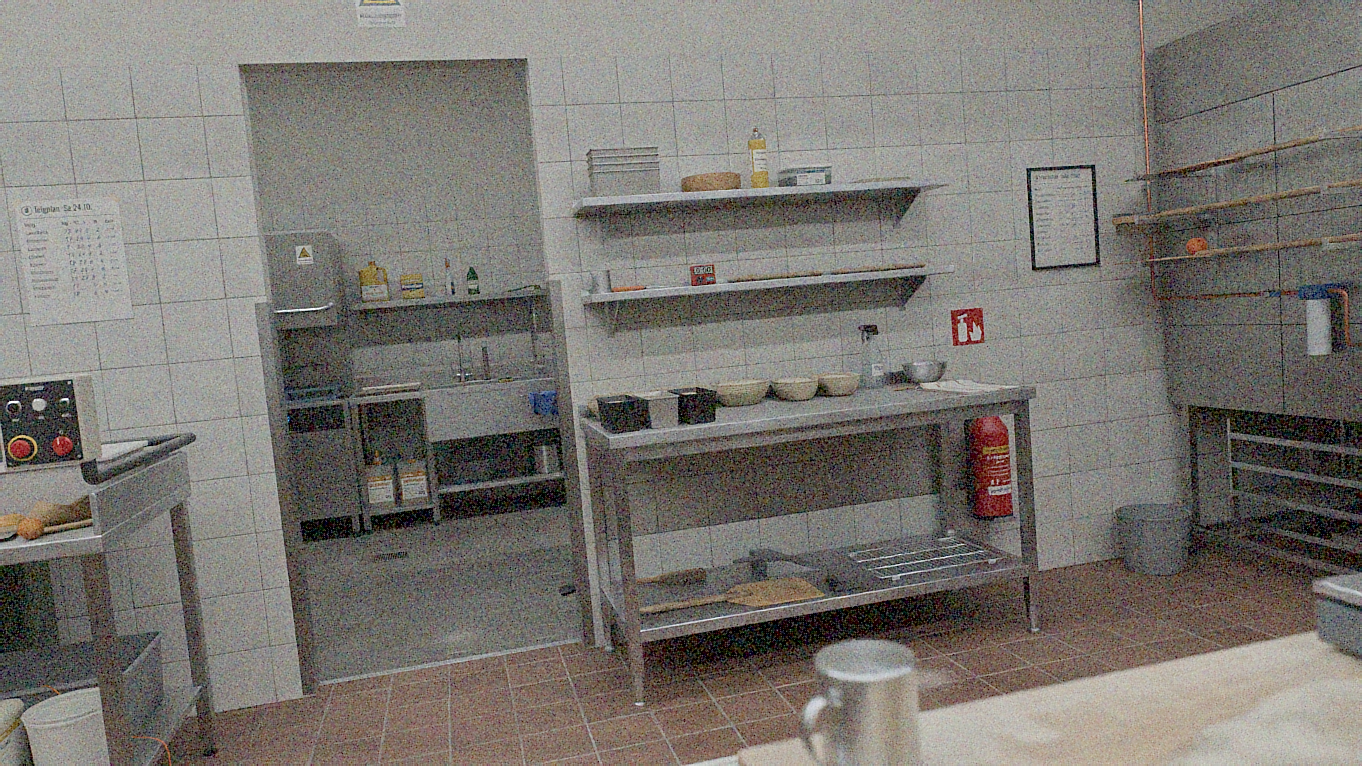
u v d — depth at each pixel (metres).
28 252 3.040
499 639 3.779
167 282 3.147
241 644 3.272
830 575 3.325
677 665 3.335
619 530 2.945
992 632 3.387
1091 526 4.099
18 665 2.740
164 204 3.131
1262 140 3.522
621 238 3.516
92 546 2.150
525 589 4.461
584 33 3.438
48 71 3.026
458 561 5.117
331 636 4.006
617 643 3.605
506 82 6.720
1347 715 0.539
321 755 2.859
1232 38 3.604
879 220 3.771
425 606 4.329
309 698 3.325
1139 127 4.040
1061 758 0.678
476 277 6.563
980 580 3.275
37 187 3.038
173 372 3.168
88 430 2.156
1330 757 0.508
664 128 3.532
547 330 6.896
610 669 3.357
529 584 4.541
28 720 2.225
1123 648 3.140
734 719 2.857
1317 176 3.320
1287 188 3.441
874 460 3.825
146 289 3.133
